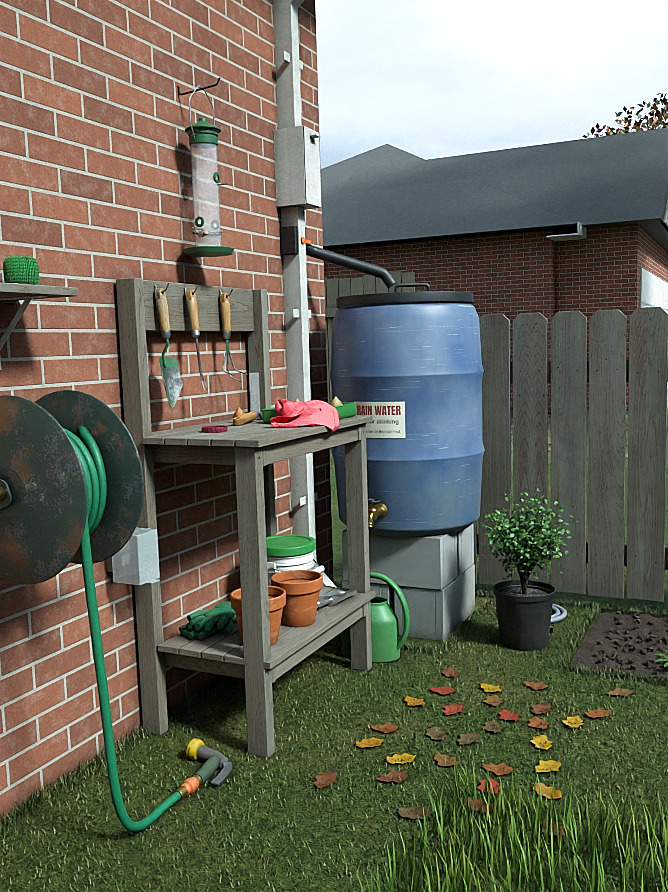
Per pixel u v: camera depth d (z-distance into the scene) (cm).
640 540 336.1
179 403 259.9
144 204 242.7
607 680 272.5
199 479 270.4
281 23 303.4
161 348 251.4
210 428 238.1
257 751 228.8
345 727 244.8
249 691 227.5
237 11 283.3
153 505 237.7
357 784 212.8
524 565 298.3
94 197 224.4
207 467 274.2
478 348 315.5
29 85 203.5
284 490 320.0
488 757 224.5
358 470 278.8
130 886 174.8
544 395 345.9
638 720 243.4
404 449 302.7
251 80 292.1
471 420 311.5
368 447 307.4
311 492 324.6
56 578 215.4
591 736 234.5
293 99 304.9
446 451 304.9
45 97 208.1
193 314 251.8
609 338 332.1
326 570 353.7
